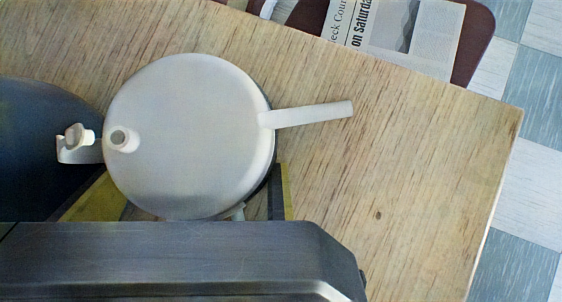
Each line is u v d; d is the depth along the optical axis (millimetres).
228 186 138
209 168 140
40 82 182
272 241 95
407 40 705
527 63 1150
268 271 86
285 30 266
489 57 1159
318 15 732
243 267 87
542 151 1106
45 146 147
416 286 235
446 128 249
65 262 87
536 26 1166
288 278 84
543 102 1128
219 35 268
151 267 86
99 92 266
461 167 245
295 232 99
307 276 85
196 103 144
